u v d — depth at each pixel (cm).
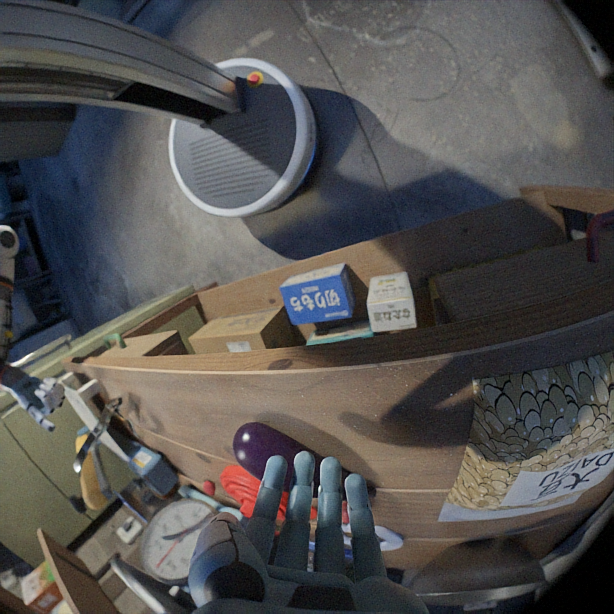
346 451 16.2
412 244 62.3
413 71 52.6
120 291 179.0
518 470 7.0
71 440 61.0
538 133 39.5
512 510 10.0
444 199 64.8
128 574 21.4
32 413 29.2
